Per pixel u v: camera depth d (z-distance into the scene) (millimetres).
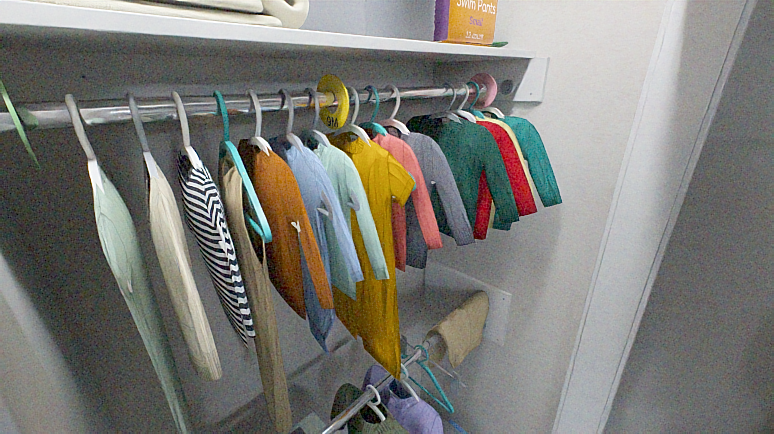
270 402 612
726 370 1006
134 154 644
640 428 1231
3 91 298
